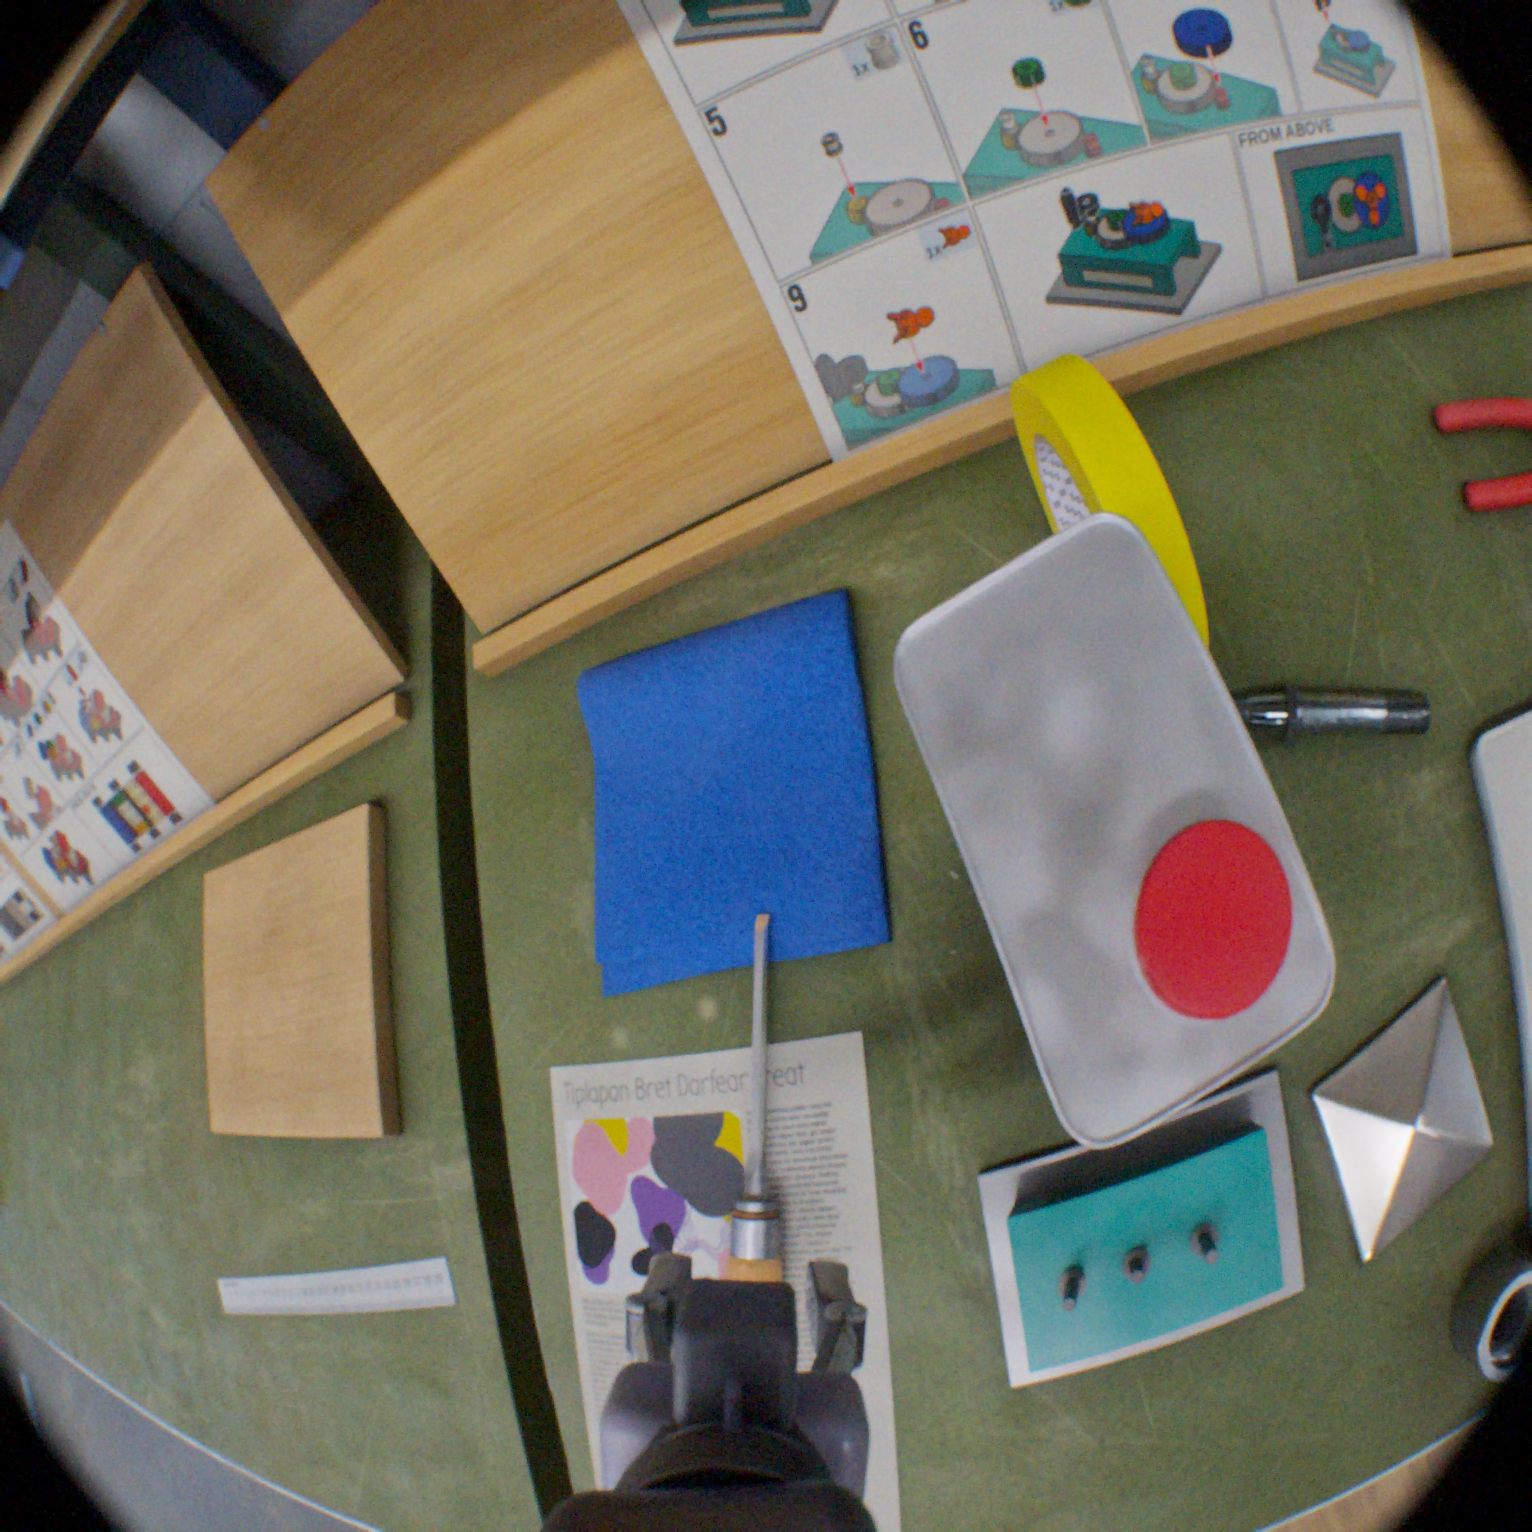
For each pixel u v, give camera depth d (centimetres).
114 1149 60.7
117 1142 60.5
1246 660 32.9
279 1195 48.9
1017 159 32.5
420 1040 46.1
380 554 57.6
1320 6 23.5
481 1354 40.0
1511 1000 23.9
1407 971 26.9
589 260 36.5
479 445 42.5
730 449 42.8
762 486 44.1
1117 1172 30.1
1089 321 37.2
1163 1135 29.7
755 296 37.7
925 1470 30.0
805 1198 35.5
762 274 36.9
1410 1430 20.5
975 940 35.4
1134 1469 26.3
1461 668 28.0
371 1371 42.7
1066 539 18.1
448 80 30.1
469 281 36.8
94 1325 59.5
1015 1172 31.8
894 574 40.8
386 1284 43.4
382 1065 45.4
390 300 37.0
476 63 29.7
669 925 40.5
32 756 57.3
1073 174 32.6
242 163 30.9
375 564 57.6
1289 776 31.1
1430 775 28.0
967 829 17.6
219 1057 51.8
